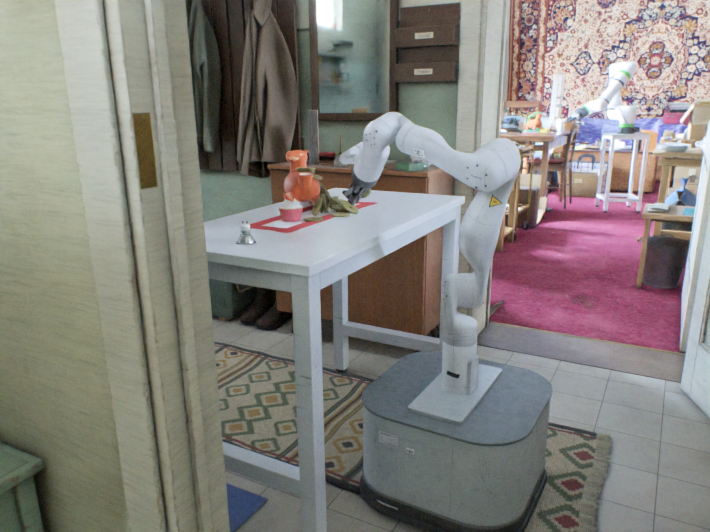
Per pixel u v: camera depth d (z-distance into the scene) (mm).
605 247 4423
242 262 1302
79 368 976
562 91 8115
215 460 1022
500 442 1403
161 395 891
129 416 923
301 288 1252
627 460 1839
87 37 756
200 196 906
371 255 1484
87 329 938
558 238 4726
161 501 949
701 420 2058
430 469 1493
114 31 748
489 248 1392
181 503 959
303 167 1810
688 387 2209
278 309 2812
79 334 952
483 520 1465
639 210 5679
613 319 2999
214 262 1358
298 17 2729
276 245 1392
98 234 846
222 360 2583
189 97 860
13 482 1045
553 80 7757
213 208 3286
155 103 804
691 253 2982
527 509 1554
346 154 1578
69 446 1054
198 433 957
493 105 2562
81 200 864
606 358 2548
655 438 1955
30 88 855
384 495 1591
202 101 2939
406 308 2468
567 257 4165
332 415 2122
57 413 1046
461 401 1575
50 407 1052
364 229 1549
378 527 1568
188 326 904
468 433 1443
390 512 1586
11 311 1033
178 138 851
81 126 805
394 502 1579
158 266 849
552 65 8522
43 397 1055
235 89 2964
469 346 1574
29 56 838
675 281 3461
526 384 1684
